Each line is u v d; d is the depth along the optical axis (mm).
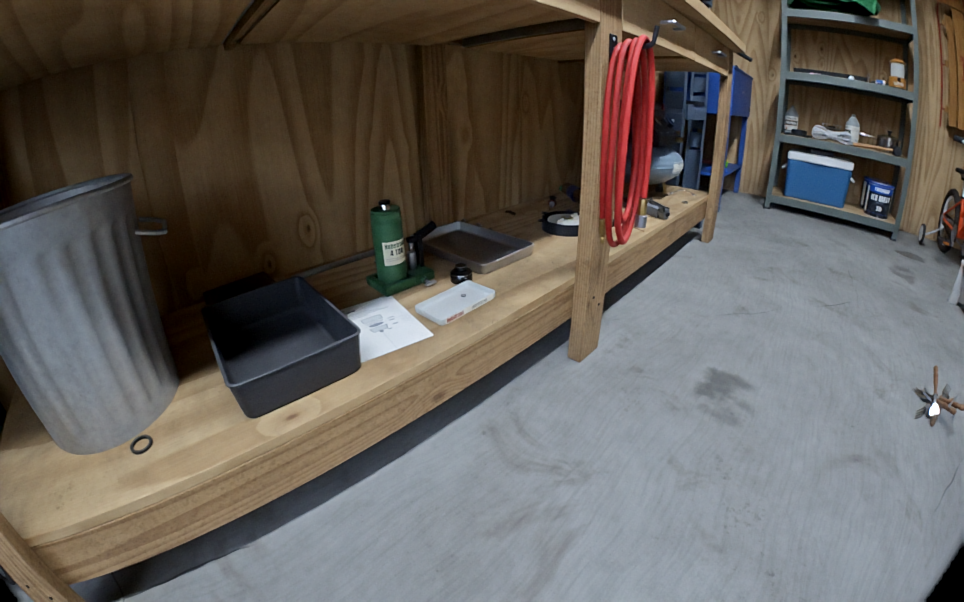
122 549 296
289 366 474
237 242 853
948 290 984
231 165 800
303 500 564
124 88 590
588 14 599
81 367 334
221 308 636
